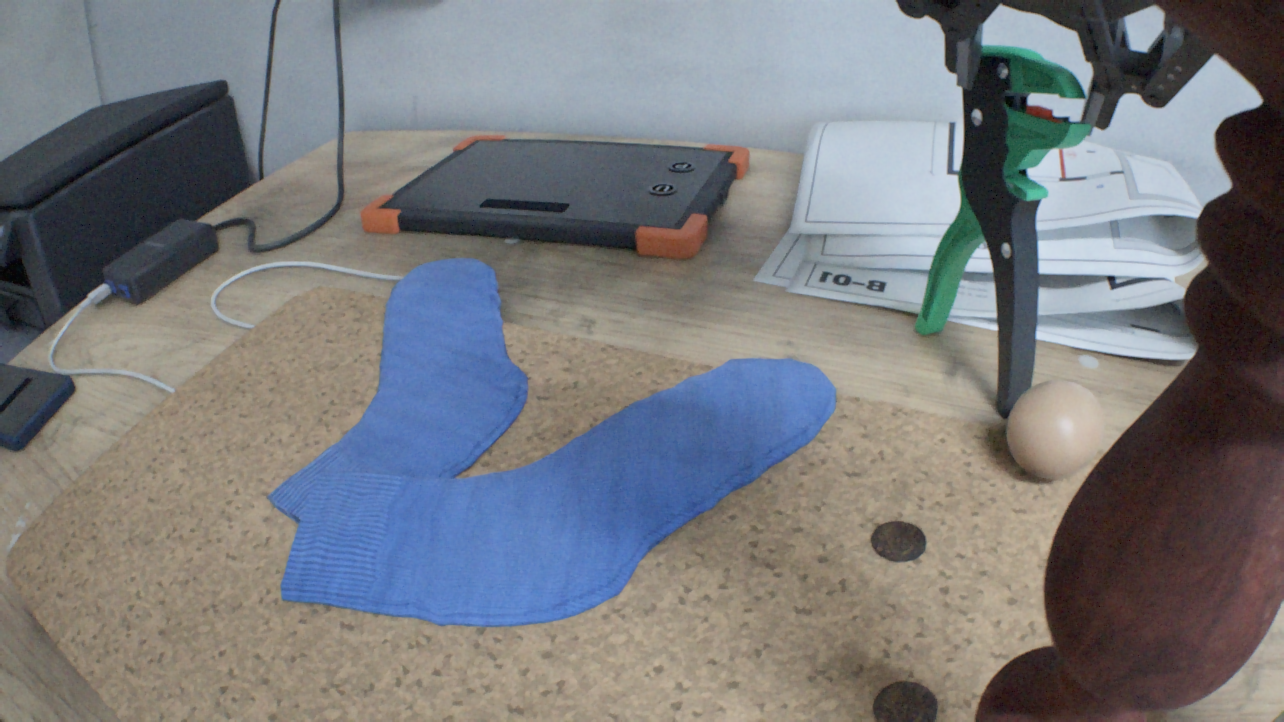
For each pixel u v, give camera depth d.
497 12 0.691
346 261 0.520
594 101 0.716
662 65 0.671
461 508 0.293
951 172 0.481
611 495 0.298
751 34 0.625
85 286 0.642
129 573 0.267
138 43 0.883
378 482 0.298
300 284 0.496
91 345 0.447
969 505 0.296
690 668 0.242
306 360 0.404
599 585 0.264
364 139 0.783
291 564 0.264
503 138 0.683
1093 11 0.194
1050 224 0.421
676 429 0.331
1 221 0.573
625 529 0.286
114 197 0.659
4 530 0.286
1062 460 0.279
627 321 0.433
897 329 0.417
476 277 0.452
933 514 0.293
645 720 0.225
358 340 0.419
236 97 0.874
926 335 0.411
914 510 0.296
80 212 0.614
